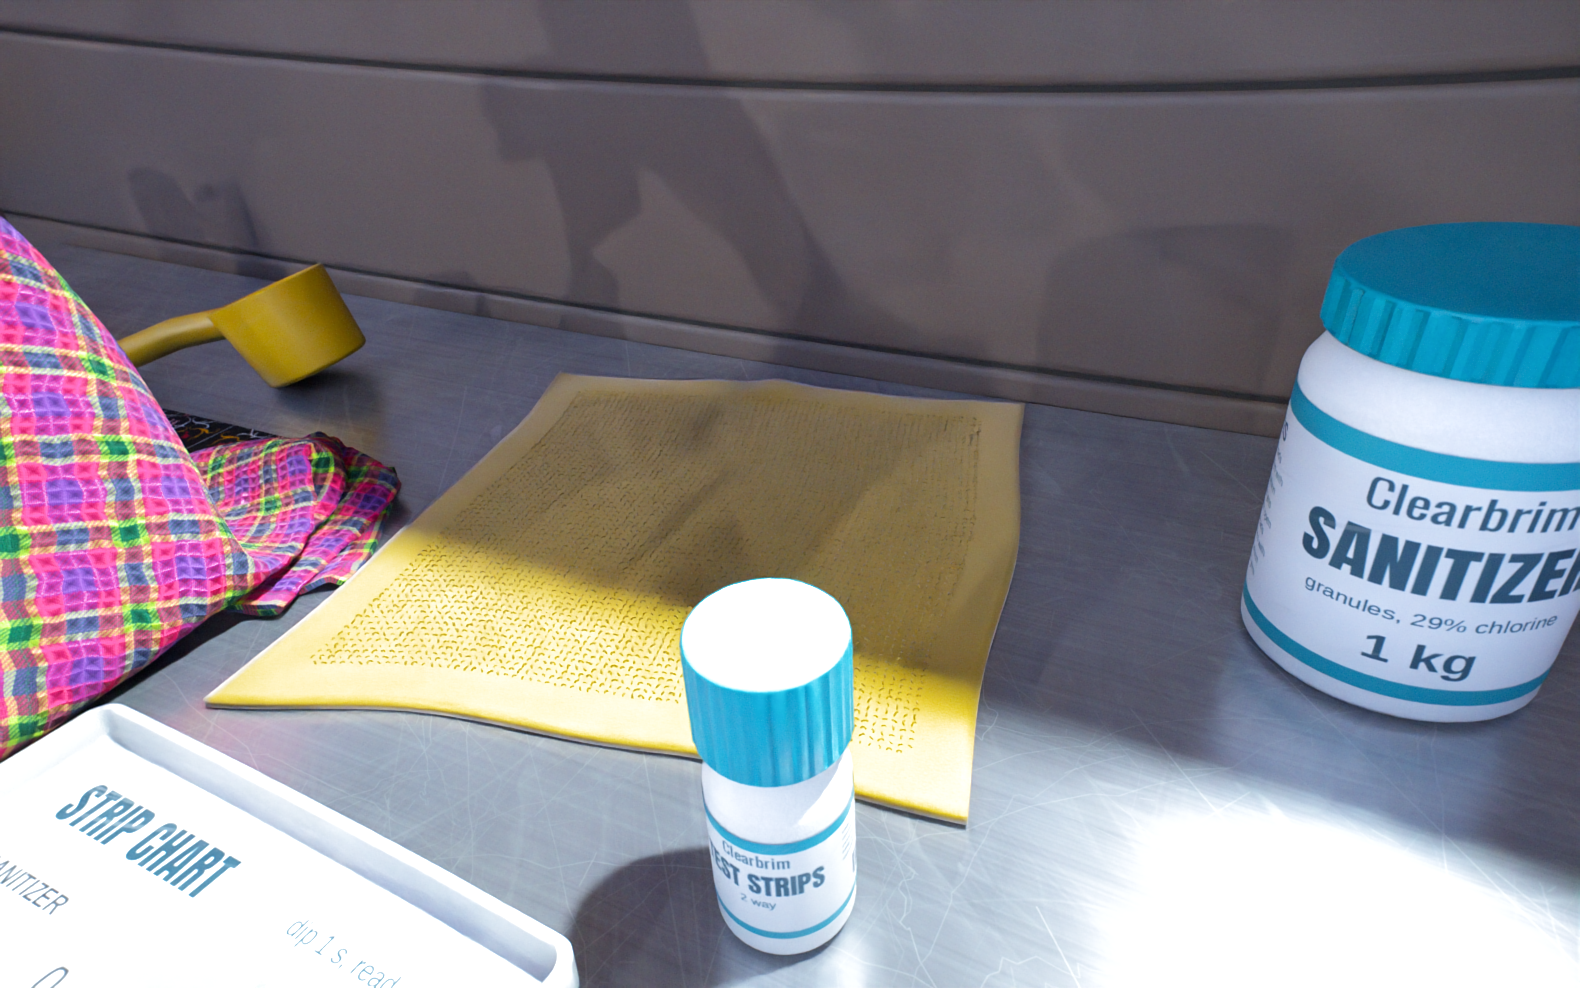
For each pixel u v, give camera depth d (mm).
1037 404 581
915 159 547
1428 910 303
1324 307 340
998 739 362
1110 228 519
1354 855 318
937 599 426
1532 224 345
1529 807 332
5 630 386
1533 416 299
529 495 522
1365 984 285
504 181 686
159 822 354
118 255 918
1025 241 542
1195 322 524
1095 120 497
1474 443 304
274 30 713
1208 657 393
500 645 419
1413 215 462
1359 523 334
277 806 347
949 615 415
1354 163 461
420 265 765
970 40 505
